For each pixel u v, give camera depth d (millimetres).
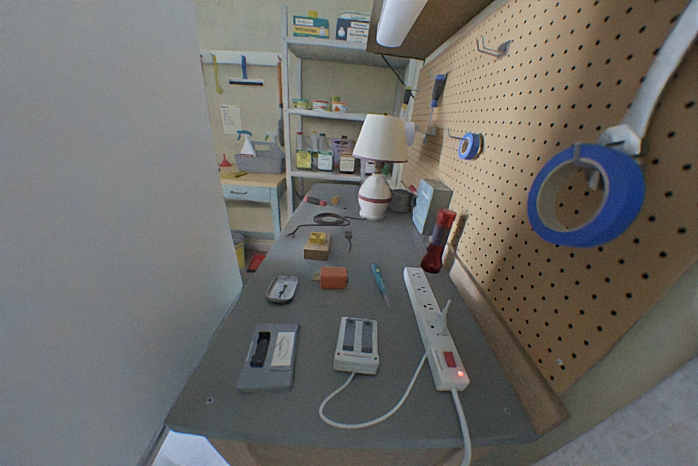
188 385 297
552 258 287
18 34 148
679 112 157
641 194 166
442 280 578
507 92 395
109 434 245
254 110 1583
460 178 570
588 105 241
